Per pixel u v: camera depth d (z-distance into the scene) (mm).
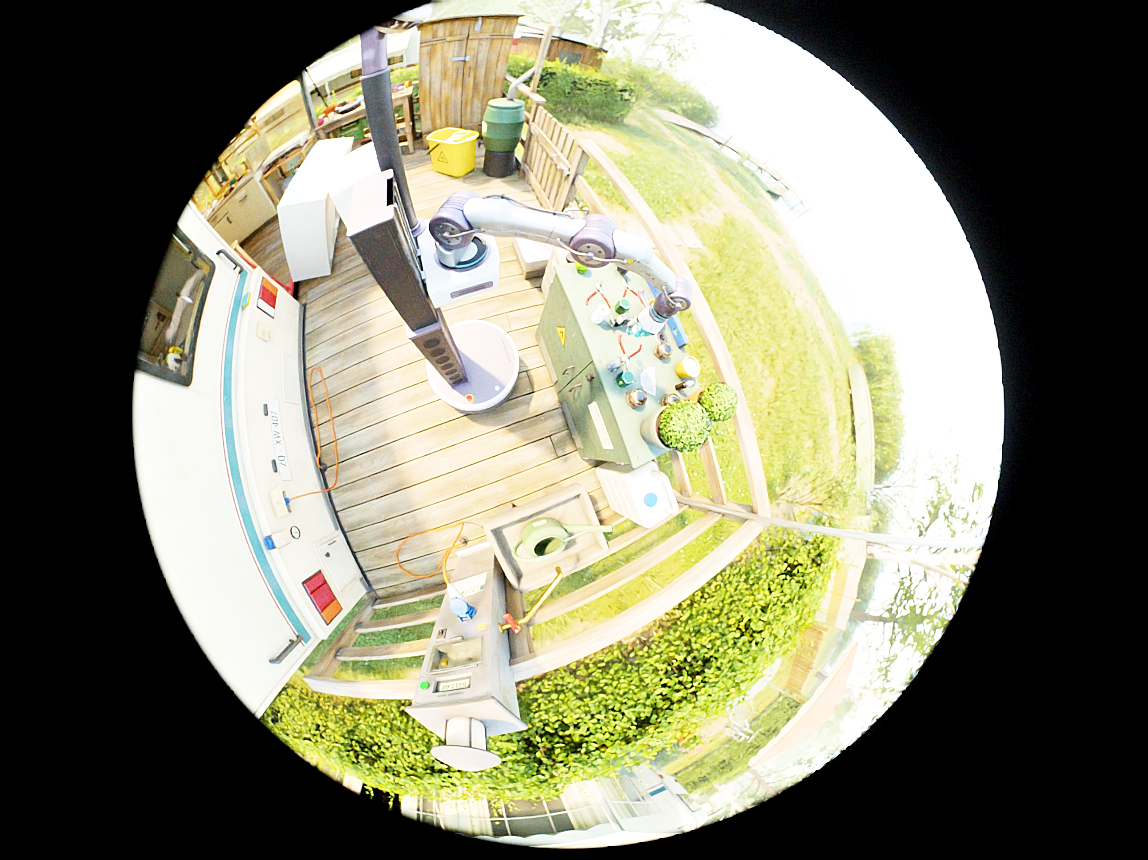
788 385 2946
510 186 1748
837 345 4509
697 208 3110
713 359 878
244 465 530
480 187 1671
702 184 3531
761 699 2581
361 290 1335
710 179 3737
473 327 1291
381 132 173
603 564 2030
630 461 896
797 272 4274
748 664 968
